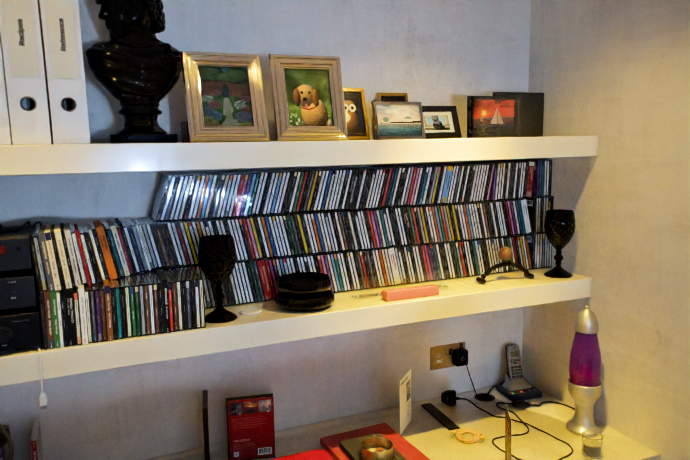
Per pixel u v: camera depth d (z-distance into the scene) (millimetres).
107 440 1789
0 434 1207
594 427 1943
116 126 1693
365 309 1690
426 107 1990
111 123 1688
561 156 1893
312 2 1867
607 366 1980
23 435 1700
